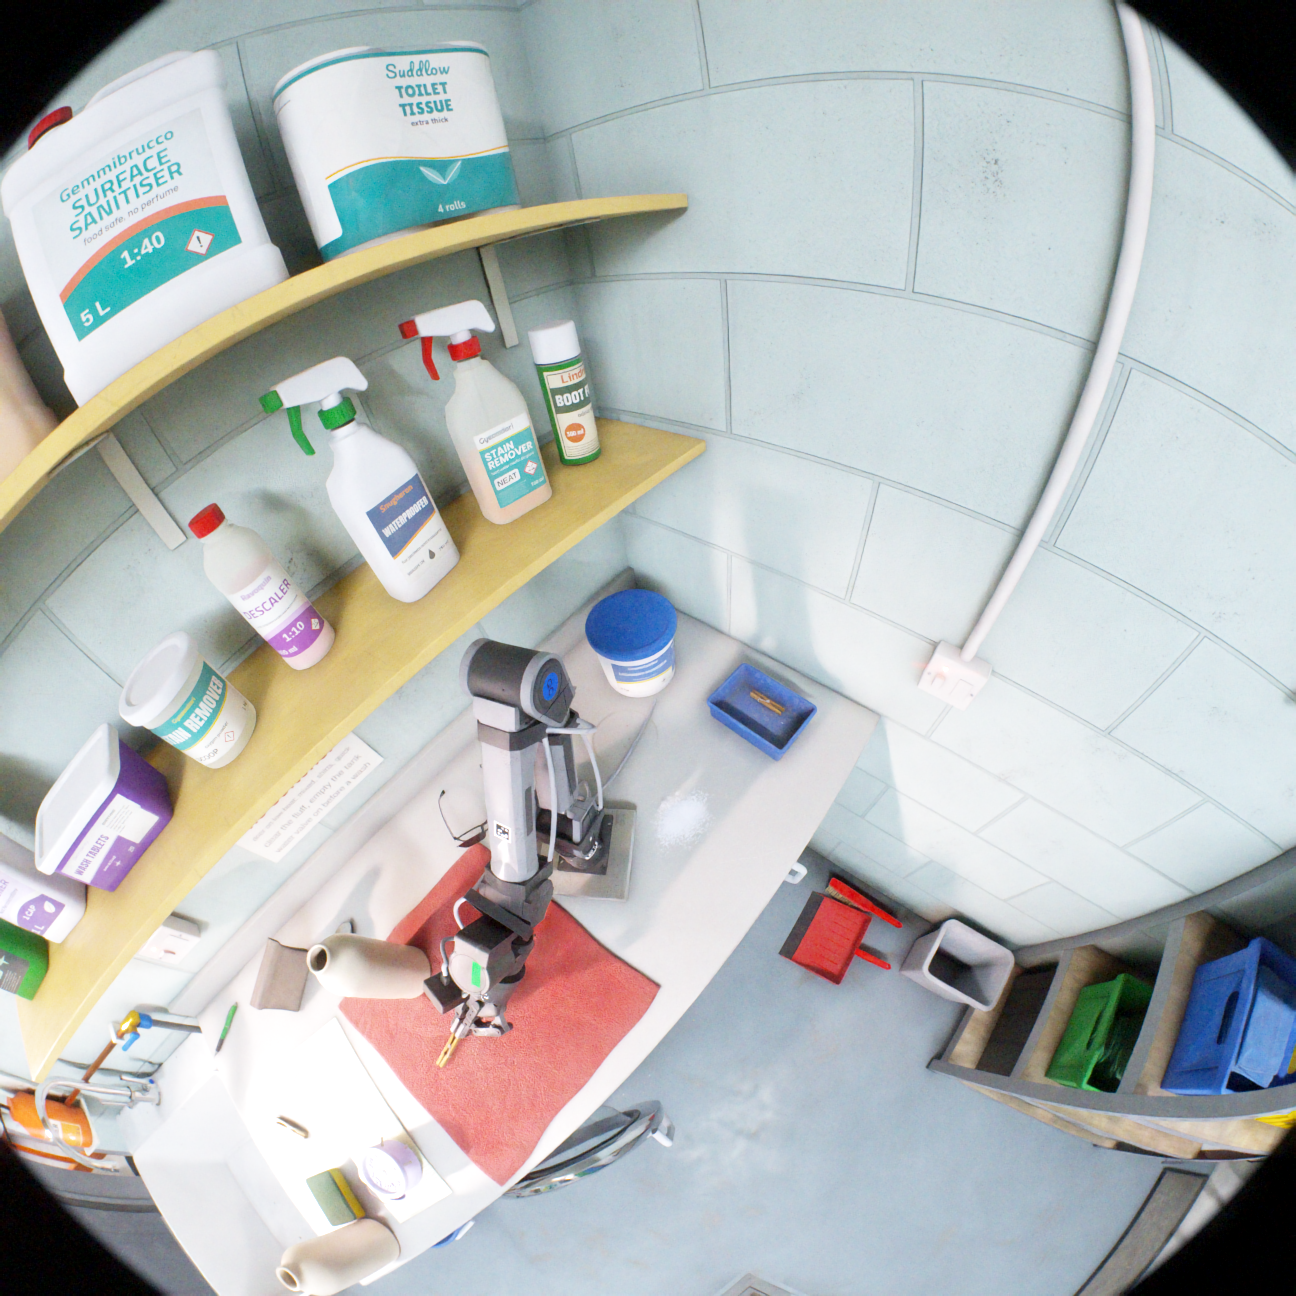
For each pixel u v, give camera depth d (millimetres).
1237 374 153
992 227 244
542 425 691
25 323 119
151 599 354
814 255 373
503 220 279
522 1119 446
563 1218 757
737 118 293
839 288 384
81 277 105
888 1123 845
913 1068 941
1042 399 320
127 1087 329
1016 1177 577
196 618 408
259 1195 421
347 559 545
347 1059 494
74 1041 262
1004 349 316
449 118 230
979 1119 767
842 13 148
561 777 518
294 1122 407
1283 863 239
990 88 143
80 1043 274
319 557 512
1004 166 194
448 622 457
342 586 535
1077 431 298
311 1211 294
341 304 382
